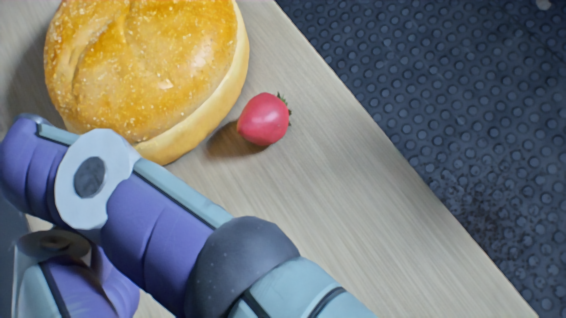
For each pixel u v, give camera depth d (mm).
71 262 141
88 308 125
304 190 343
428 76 1392
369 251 318
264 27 406
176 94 343
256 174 355
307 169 349
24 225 365
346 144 351
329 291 109
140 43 348
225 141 371
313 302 106
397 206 326
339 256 321
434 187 1265
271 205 343
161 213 123
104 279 163
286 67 386
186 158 371
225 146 369
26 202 140
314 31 1529
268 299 107
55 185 133
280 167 353
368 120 355
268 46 397
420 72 1402
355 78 1435
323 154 351
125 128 345
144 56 344
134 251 124
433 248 311
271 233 118
